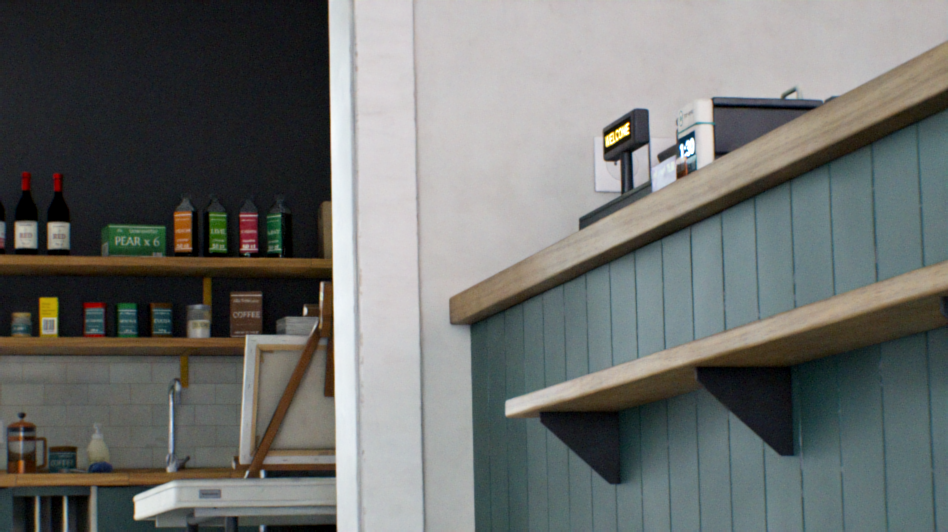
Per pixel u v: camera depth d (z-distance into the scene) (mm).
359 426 3556
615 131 3503
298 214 9050
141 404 8817
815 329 2048
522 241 3651
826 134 2224
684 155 2828
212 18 9061
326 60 9148
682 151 3048
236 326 8720
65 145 8870
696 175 2563
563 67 3700
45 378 8745
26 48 8879
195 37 9036
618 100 3716
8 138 8823
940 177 2062
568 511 3112
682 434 2691
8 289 8758
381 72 3611
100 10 8962
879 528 2178
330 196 9088
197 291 8923
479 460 3549
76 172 8868
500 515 3433
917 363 2104
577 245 2977
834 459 2278
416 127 3633
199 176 8977
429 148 3634
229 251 8970
